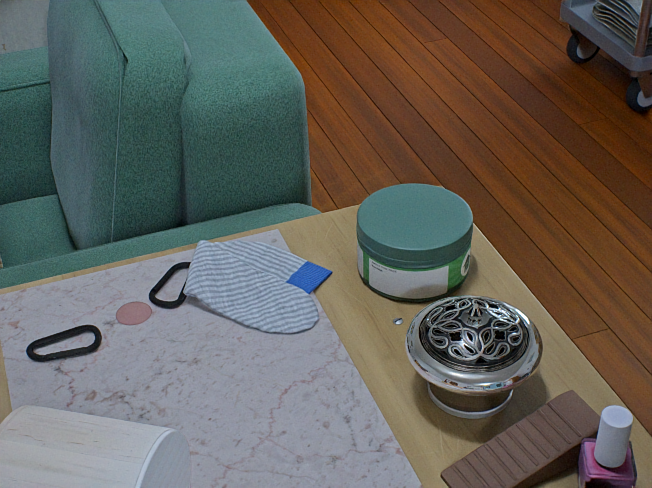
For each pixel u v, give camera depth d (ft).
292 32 9.747
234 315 2.775
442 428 2.451
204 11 4.226
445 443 2.413
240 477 2.346
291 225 3.126
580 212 7.282
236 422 2.482
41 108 5.025
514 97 8.621
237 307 2.801
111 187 3.971
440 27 9.732
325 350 2.674
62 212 4.986
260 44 3.968
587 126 8.211
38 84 5.003
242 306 2.804
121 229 4.012
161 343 2.716
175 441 2.098
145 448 1.990
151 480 1.988
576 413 2.345
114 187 3.952
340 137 8.197
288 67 3.855
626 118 8.292
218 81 3.775
